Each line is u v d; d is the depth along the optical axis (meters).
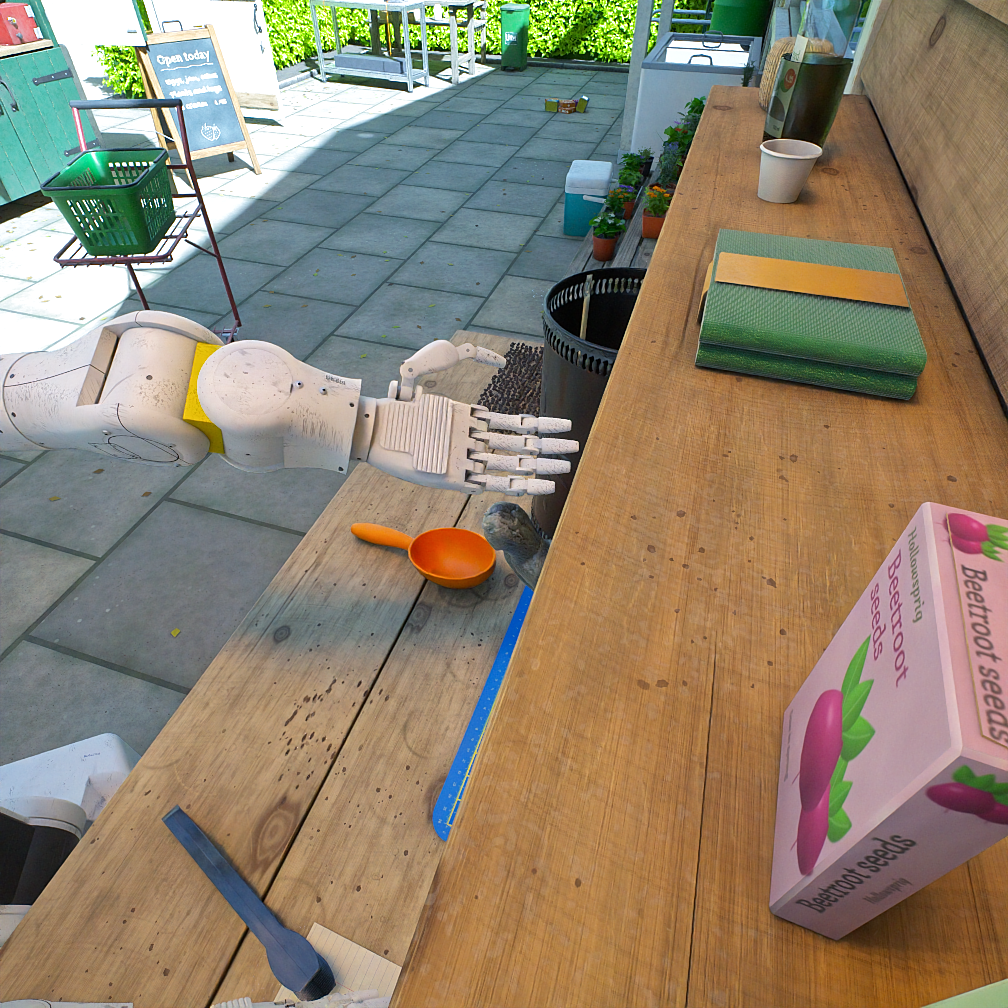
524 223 4.075
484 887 0.173
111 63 6.109
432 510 0.942
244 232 3.950
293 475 2.307
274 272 3.536
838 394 0.344
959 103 0.503
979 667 0.109
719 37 4.106
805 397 0.341
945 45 0.577
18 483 2.270
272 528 2.116
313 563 0.867
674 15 7.427
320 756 0.673
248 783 0.653
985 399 0.341
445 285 3.427
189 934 0.558
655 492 0.287
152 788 0.649
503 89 6.850
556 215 4.177
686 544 0.264
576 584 0.249
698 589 0.247
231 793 0.646
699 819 0.186
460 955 0.162
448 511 0.941
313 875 0.592
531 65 7.760
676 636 0.231
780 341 0.335
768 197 0.556
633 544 0.264
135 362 0.450
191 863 0.599
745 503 0.282
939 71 0.572
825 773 0.155
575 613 0.239
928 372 0.360
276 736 0.689
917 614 0.127
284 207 4.265
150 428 0.436
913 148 0.582
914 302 0.421
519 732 0.205
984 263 0.388
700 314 0.408
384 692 0.728
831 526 0.272
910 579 0.135
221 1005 0.462
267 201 4.347
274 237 3.894
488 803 0.189
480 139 5.457
